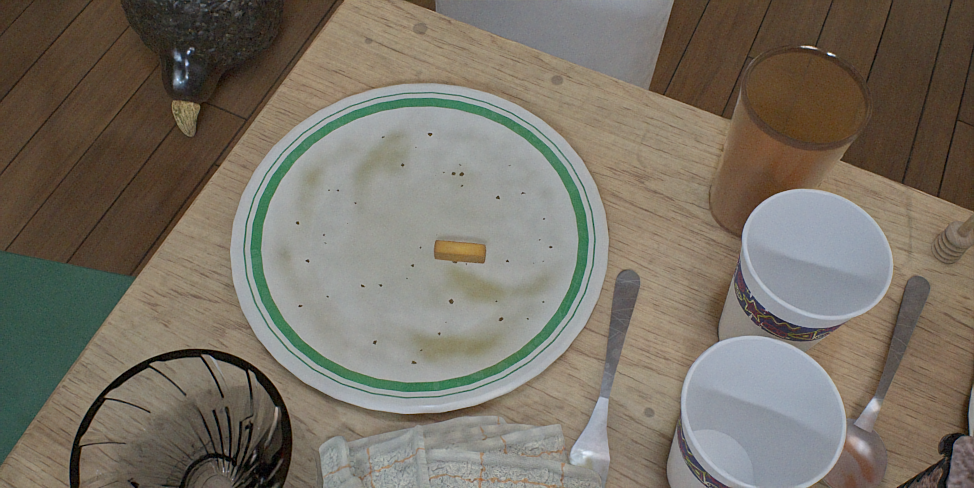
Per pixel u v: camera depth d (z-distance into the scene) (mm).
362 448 551
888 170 1559
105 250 1480
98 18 1728
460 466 510
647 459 556
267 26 1545
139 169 1559
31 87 1647
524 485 509
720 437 555
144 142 1586
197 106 1549
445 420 567
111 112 1618
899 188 652
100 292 933
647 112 685
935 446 559
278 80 1654
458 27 727
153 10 1461
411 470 513
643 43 1236
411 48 716
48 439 561
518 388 578
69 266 947
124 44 1696
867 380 581
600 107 688
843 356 589
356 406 572
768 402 507
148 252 1481
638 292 611
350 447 553
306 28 1715
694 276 617
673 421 567
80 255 1476
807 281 567
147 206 1521
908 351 591
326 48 716
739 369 493
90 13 1735
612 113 685
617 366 585
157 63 1673
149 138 1590
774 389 496
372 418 568
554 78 702
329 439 561
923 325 600
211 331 597
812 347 592
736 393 516
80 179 1548
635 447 559
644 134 675
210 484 548
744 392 513
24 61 1677
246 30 1508
